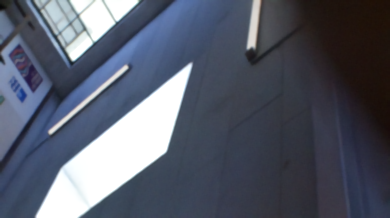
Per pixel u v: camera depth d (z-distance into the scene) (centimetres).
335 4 5.6
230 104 413.5
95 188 638.2
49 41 931.2
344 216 208.8
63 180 629.1
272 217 275.3
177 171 396.9
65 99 939.0
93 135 637.6
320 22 6.3
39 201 605.3
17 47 913.3
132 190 433.3
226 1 630.7
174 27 728.0
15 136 828.9
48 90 966.1
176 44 657.1
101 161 623.2
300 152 298.5
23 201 656.4
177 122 467.9
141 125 596.6
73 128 738.2
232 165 343.8
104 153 618.5
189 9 739.0
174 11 800.7
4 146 801.8
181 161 405.4
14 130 832.1
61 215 603.9
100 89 759.0
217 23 593.5
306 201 264.6
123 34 901.0
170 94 576.6
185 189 367.2
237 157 346.5
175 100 578.0
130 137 604.6
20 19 926.7
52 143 766.9
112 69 829.1
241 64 455.3
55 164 670.4
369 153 255.8
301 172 284.6
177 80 569.3
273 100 366.3
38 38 933.1
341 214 210.7
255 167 321.8
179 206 356.2
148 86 615.4
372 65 5.5
